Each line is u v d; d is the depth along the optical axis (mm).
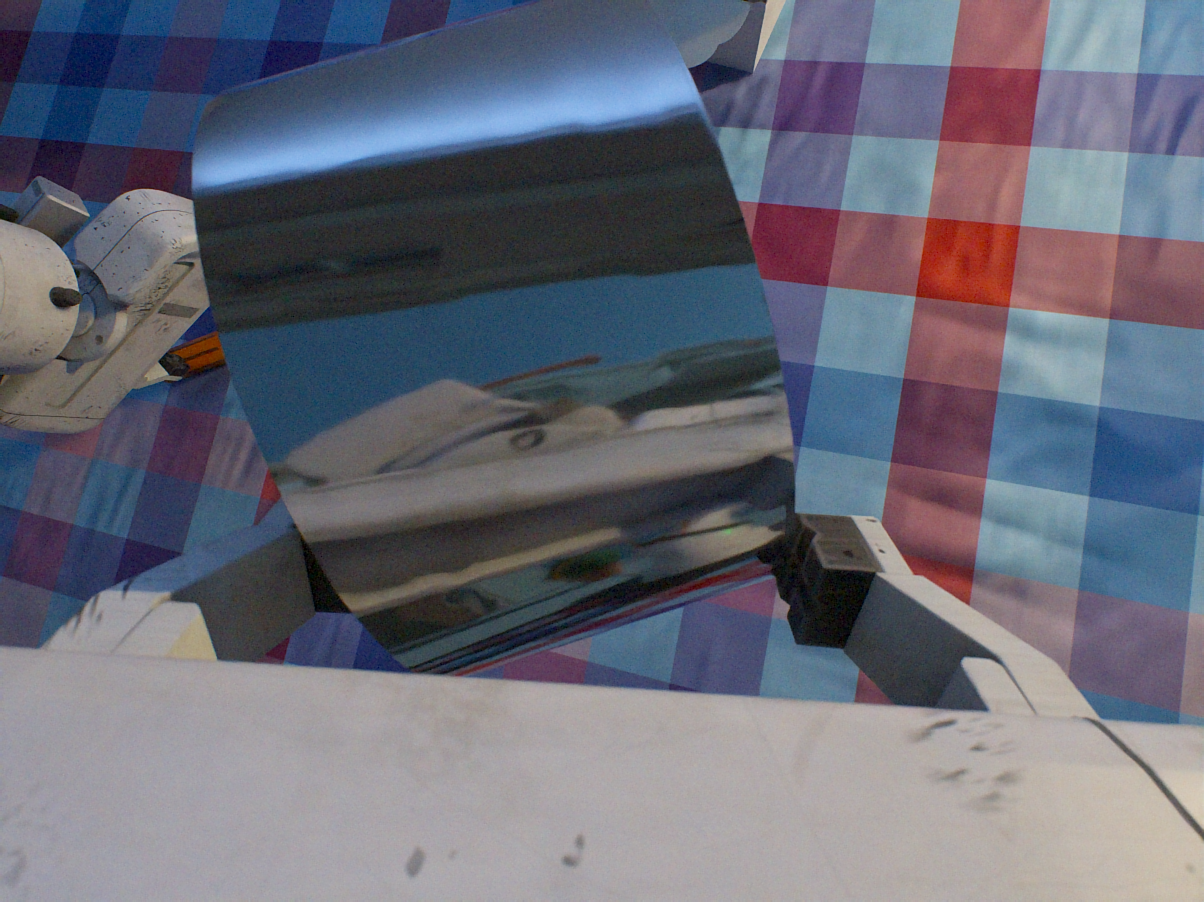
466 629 88
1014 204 434
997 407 416
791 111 476
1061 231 425
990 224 435
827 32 480
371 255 70
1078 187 427
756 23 417
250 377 70
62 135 624
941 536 411
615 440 75
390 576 78
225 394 539
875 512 421
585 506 78
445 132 74
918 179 449
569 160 72
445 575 80
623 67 75
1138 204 418
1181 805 54
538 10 85
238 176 74
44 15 656
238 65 593
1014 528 403
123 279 373
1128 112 428
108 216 374
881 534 102
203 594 79
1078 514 397
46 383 391
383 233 71
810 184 465
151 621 71
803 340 448
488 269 70
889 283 442
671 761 54
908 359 432
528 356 71
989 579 402
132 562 532
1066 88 439
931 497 416
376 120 76
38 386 389
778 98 480
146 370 448
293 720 54
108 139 611
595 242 71
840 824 50
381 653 476
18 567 555
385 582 79
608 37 78
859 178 458
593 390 73
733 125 484
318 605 98
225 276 70
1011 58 449
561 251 71
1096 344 410
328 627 487
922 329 433
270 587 88
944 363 427
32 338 328
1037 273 424
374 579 78
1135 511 391
